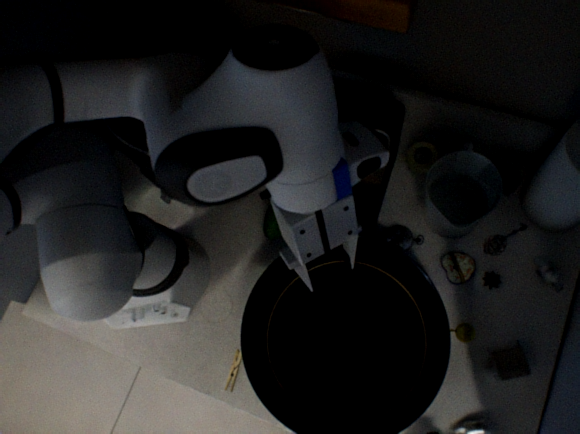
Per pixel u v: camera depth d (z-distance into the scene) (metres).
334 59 0.930
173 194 0.465
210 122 0.433
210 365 0.931
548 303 0.877
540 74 0.763
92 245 0.615
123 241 0.649
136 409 1.833
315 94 0.436
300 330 0.921
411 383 0.868
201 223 1.013
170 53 0.503
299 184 0.505
